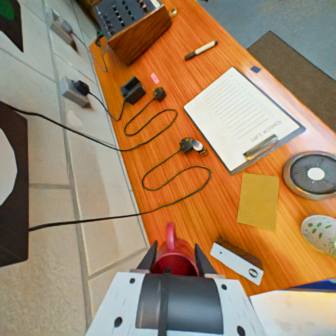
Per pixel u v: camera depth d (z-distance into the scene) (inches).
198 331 4.30
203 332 4.30
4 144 4.90
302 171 13.99
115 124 28.46
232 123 18.53
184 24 25.84
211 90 20.74
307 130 15.20
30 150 14.22
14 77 17.10
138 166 23.89
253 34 57.74
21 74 18.09
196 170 19.54
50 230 12.26
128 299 5.10
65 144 18.00
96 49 37.51
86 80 30.54
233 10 63.92
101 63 35.19
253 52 56.02
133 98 26.19
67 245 12.68
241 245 15.66
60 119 19.29
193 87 22.37
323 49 46.78
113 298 5.11
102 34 31.44
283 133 15.91
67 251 12.46
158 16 25.15
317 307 15.03
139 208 22.21
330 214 13.28
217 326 4.33
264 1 58.57
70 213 14.24
